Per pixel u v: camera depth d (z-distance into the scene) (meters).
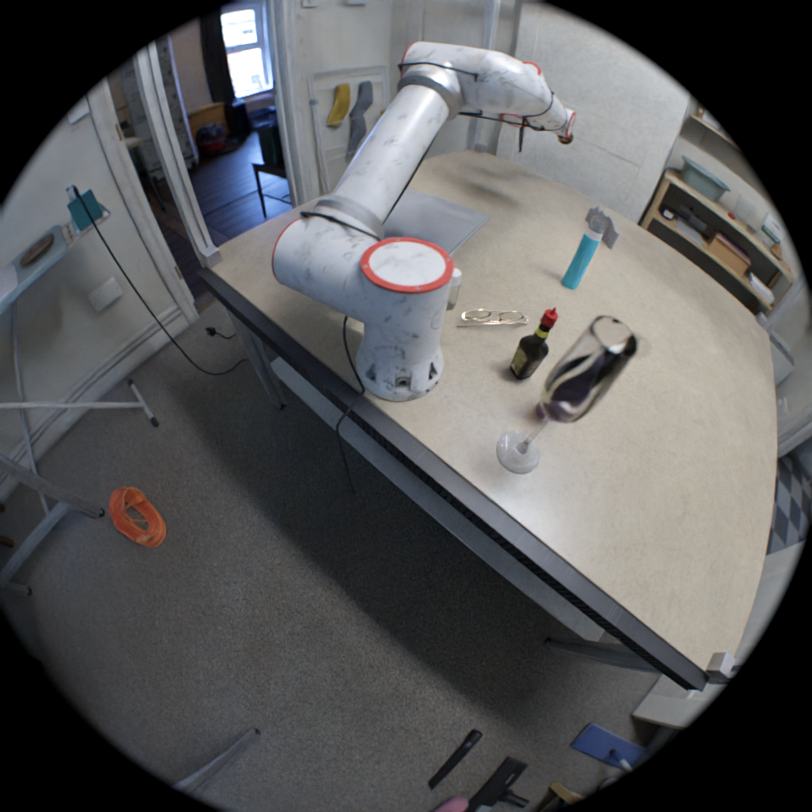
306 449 1.294
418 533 1.144
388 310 0.395
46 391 1.102
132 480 1.185
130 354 1.409
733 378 0.607
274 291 0.669
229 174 2.748
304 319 0.627
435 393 0.548
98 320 1.183
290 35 0.889
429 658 0.926
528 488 0.468
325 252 0.416
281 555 1.086
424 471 0.483
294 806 0.600
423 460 0.491
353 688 0.868
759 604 0.614
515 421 0.526
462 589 1.045
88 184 0.795
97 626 0.860
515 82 0.348
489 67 0.338
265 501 1.182
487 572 1.074
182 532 1.098
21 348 0.900
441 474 0.481
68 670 0.720
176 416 1.348
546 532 0.435
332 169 1.687
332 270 0.415
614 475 0.479
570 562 0.412
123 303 1.248
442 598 1.030
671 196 1.360
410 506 1.193
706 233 1.329
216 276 0.704
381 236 0.462
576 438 0.512
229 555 1.072
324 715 0.813
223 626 0.942
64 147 0.607
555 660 0.904
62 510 0.893
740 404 0.566
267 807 0.582
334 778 0.685
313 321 0.624
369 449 1.049
